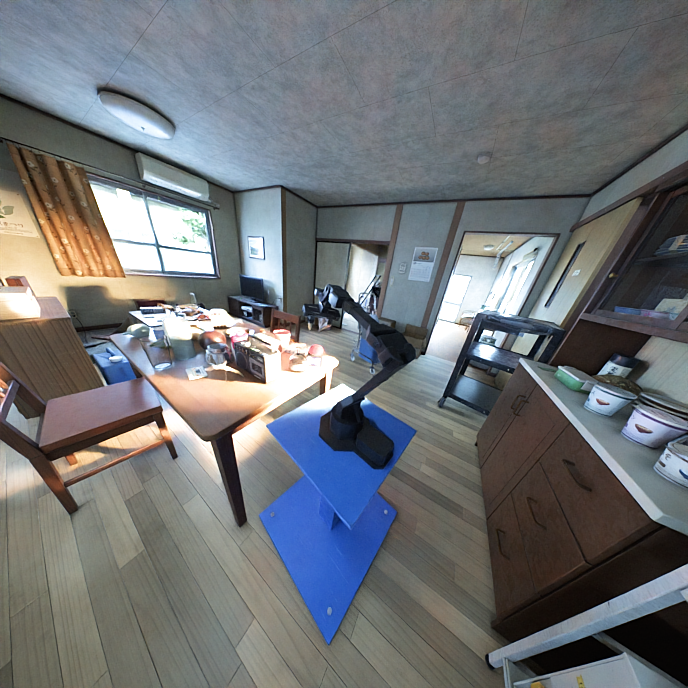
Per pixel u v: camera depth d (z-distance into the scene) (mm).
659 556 379
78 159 2047
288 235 3244
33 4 935
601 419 646
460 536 945
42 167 1872
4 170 1739
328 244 3728
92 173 2146
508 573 682
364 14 837
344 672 574
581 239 1751
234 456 690
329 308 663
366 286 7317
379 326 468
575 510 530
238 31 966
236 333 1043
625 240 1375
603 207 1656
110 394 972
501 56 915
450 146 1571
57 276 2165
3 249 1851
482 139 1446
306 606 684
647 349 898
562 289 1783
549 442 721
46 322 1087
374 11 823
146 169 2360
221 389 745
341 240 3533
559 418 714
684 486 416
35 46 1159
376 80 1124
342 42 956
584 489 526
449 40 885
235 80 1247
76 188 2035
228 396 713
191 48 1077
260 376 823
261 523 890
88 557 714
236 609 656
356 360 2760
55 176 1912
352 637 635
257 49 1041
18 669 502
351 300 551
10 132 1707
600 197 1754
